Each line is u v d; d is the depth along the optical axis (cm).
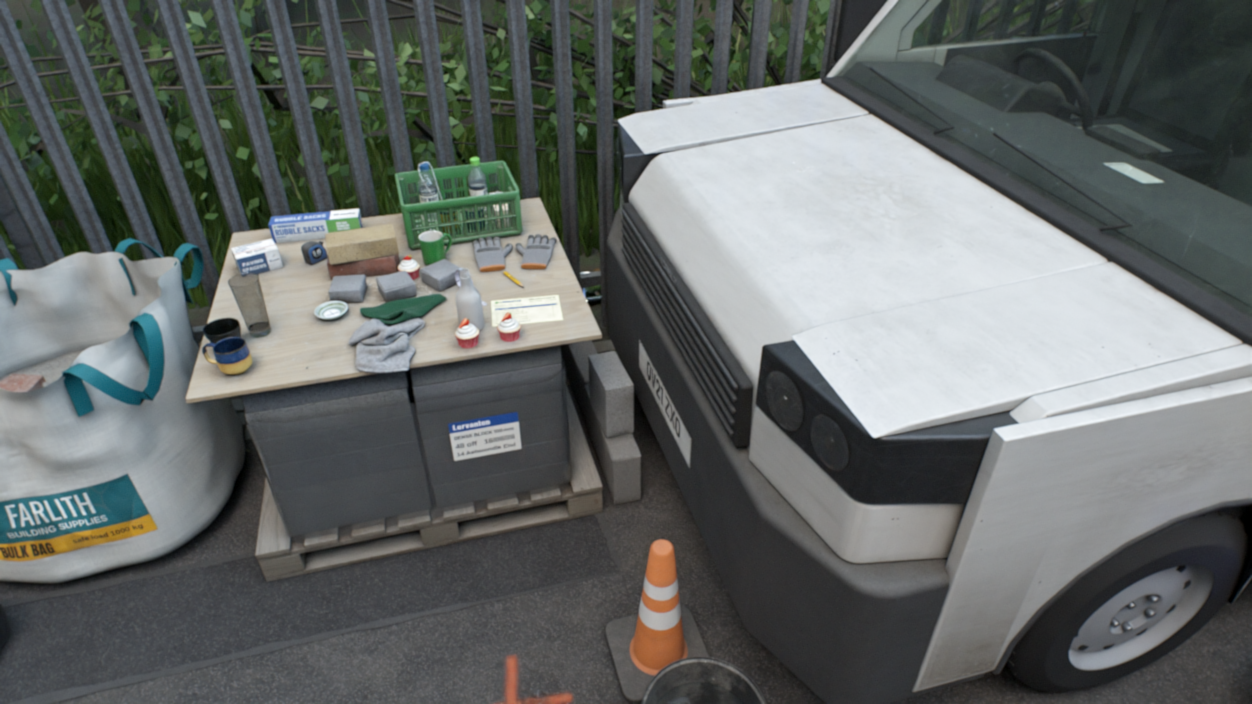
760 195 226.6
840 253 196.9
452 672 224.8
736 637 233.7
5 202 269.8
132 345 232.6
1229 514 188.0
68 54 246.4
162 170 272.1
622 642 229.6
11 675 225.0
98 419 227.5
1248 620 237.6
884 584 160.5
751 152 251.7
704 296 206.0
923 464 146.9
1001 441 139.7
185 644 232.6
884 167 234.7
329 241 250.6
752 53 305.1
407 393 230.0
